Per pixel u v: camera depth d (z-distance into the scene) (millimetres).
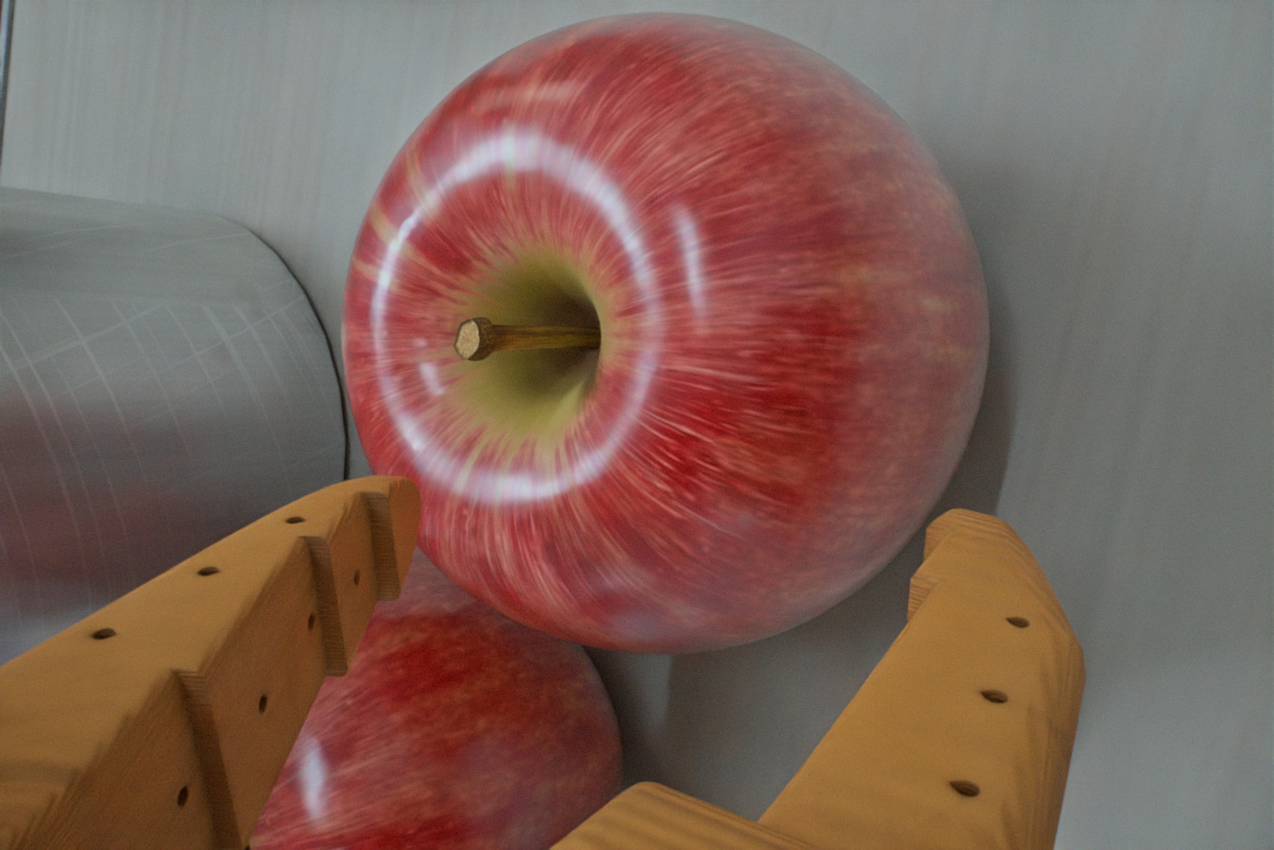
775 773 189
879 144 124
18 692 78
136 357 201
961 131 169
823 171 117
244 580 92
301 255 244
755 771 191
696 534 118
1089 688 163
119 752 73
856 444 119
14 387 182
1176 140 154
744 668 192
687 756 198
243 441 216
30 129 295
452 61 219
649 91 119
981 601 88
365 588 108
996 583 91
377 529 109
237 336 220
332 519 102
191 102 261
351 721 152
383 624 162
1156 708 158
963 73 168
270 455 221
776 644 188
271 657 92
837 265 115
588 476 120
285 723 95
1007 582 91
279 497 224
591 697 182
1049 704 77
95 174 281
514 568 128
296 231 244
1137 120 156
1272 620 150
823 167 118
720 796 195
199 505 210
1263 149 148
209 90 257
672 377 114
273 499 223
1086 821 164
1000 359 167
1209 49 151
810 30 181
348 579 104
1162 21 154
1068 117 161
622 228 116
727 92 119
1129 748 160
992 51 166
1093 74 159
